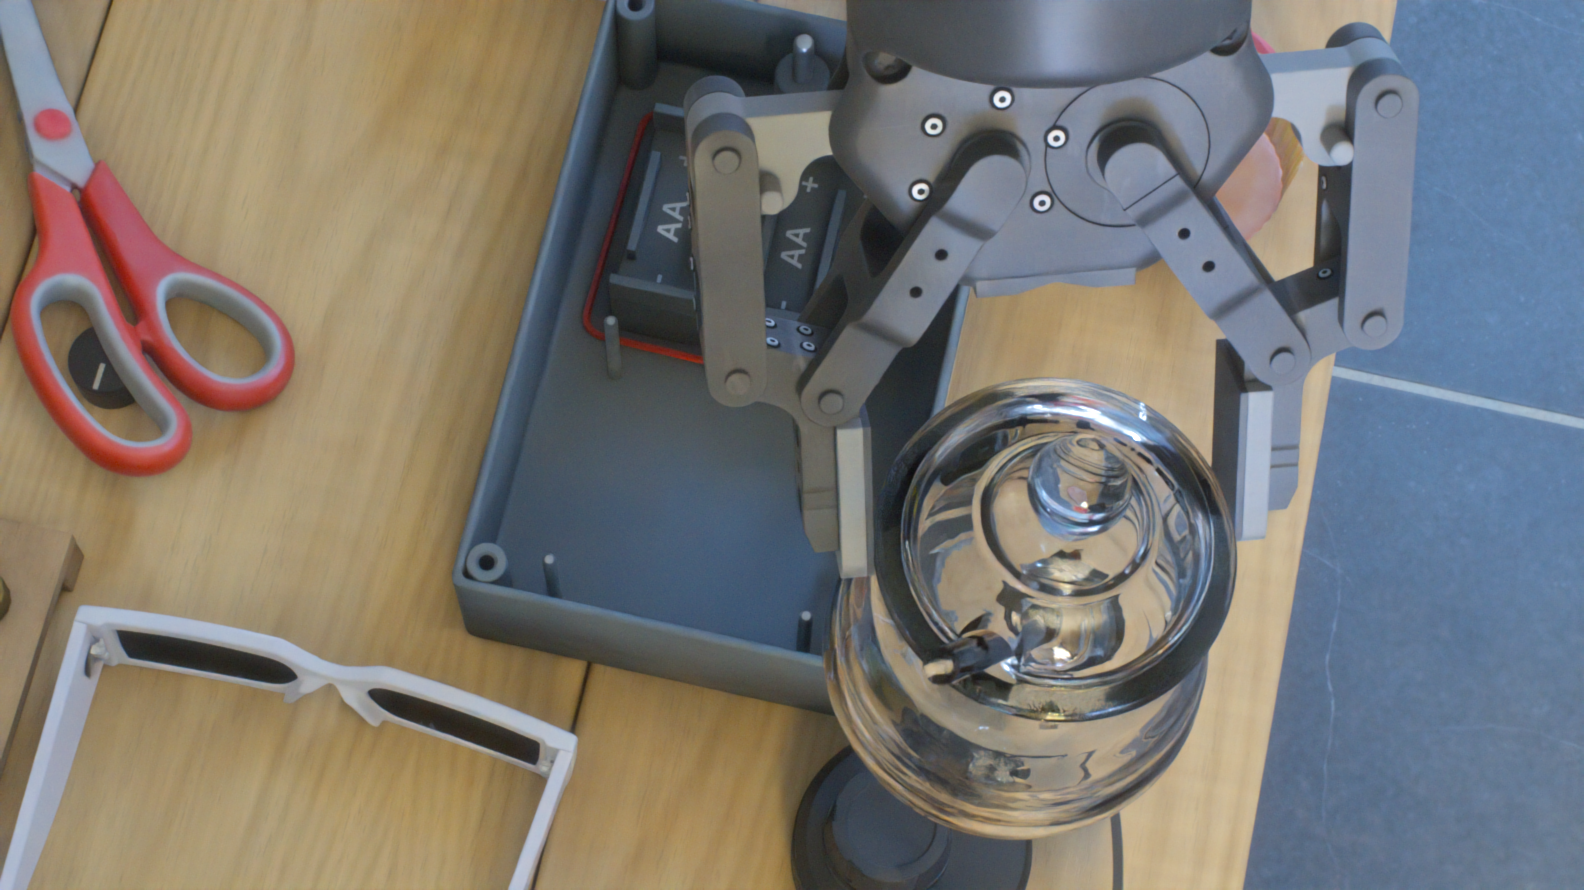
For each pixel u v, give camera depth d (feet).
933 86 1.882
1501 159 6.115
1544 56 6.191
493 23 3.127
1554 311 6.007
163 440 2.869
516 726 2.783
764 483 2.941
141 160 3.074
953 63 1.806
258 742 2.877
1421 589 5.816
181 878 2.833
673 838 2.849
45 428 2.978
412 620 2.917
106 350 2.928
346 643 2.909
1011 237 1.941
